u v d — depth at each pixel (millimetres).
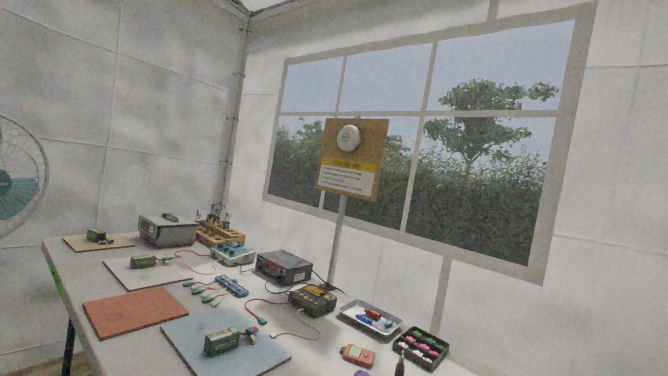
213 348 649
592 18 774
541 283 802
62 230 1277
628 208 709
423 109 1059
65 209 1274
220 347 661
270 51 1671
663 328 659
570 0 812
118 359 607
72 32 1208
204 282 1030
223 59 1733
